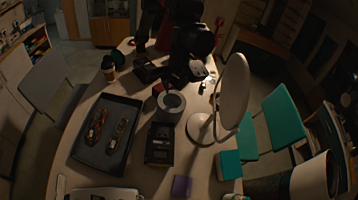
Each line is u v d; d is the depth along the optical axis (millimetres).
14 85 530
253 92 1853
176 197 280
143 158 351
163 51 771
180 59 303
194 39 218
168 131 363
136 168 325
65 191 200
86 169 279
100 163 302
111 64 473
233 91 263
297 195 190
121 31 1763
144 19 469
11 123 464
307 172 212
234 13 1749
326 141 709
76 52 1876
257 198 398
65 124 587
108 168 299
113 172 294
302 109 1831
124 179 293
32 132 759
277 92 659
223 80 368
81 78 1465
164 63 708
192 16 247
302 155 966
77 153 299
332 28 972
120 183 281
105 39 1859
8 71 423
